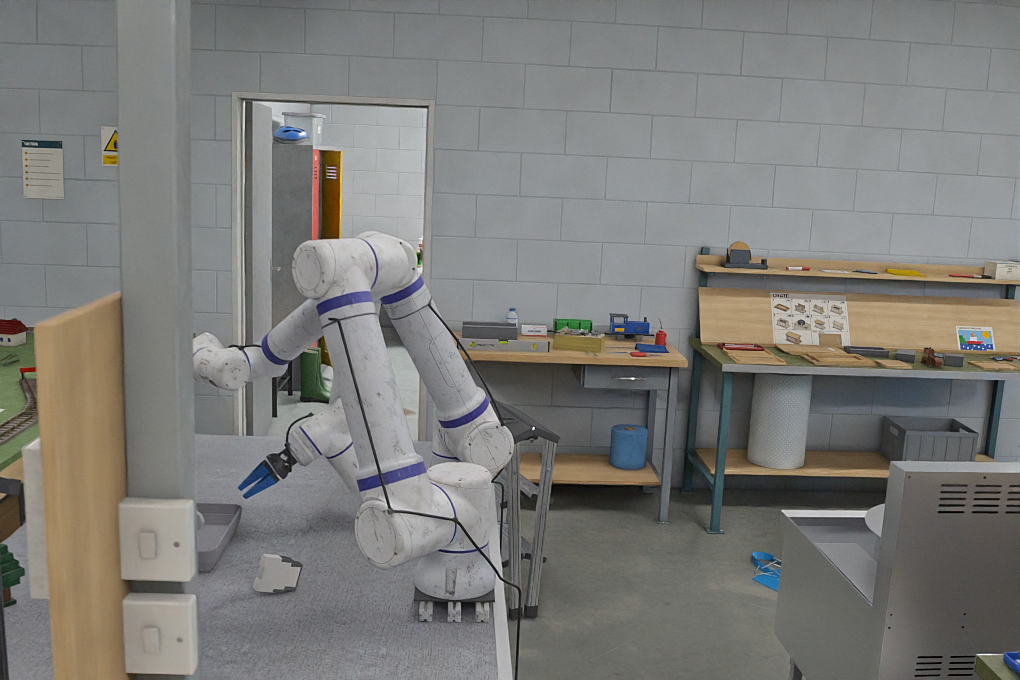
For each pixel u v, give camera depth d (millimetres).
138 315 1002
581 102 5028
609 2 4944
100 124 4923
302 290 2221
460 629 2209
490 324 5061
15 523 3983
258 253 5502
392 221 9795
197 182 5002
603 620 3822
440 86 4977
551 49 4972
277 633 2148
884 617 2467
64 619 880
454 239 5123
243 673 1975
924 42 5059
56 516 862
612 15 4956
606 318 5241
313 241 2188
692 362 5310
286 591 2356
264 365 2650
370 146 9650
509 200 5101
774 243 5214
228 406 5223
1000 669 1828
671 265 5207
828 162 5149
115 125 4928
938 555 2437
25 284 5050
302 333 2527
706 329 5118
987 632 2489
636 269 5201
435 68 4960
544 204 5114
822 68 5058
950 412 5440
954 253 5274
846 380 5374
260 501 2948
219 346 2686
